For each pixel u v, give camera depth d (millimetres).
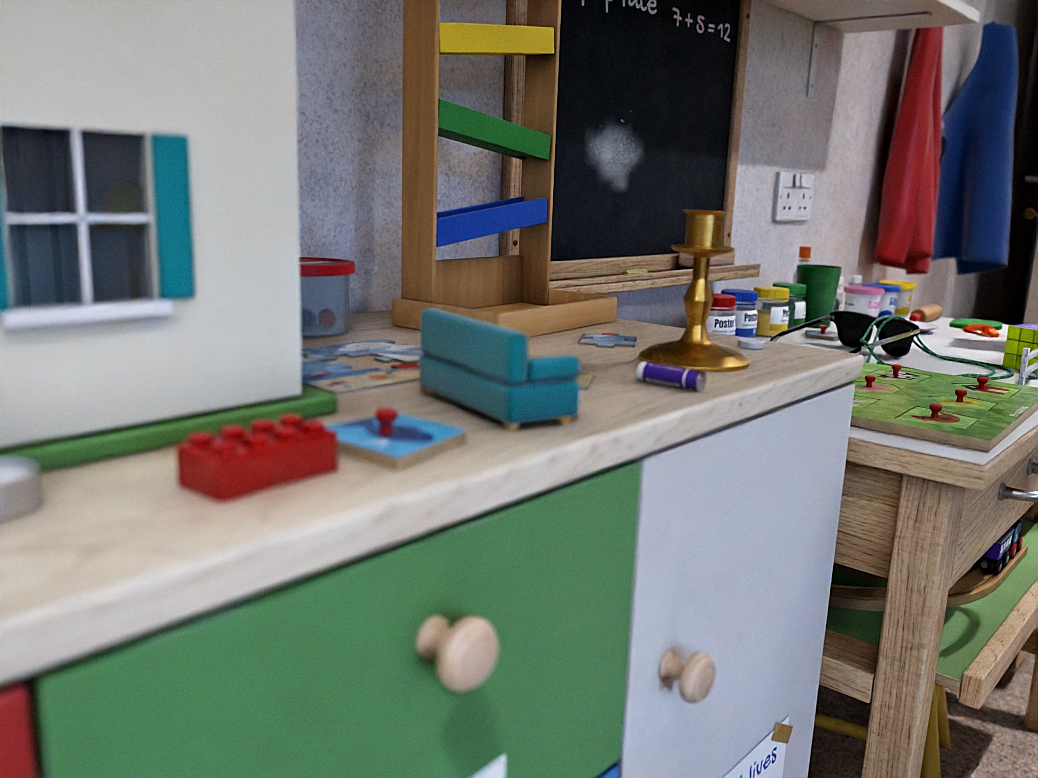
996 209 2251
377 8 915
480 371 526
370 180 946
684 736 662
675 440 573
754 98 1529
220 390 479
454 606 441
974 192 2278
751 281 1637
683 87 1342
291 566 358
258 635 354
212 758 348
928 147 1920
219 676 344
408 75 808
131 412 444
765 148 1590
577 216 1204
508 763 498
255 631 353
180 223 444
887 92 1967
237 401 488
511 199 955
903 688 862
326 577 376
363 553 387
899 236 1940
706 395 619
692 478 603
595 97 1189
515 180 1088
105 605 302
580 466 498
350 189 928
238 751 357
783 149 1642
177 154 437
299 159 876
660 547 586
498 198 1097
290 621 365
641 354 739
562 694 528
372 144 940
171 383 457
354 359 696
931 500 820
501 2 1044
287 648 366
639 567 570
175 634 326
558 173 1159
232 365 482
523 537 473
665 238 1377
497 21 1045
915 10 1513
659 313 1419
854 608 1035
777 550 734
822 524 801
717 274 1385
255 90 464
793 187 1680
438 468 440
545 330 842
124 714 316
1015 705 1739
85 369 423
